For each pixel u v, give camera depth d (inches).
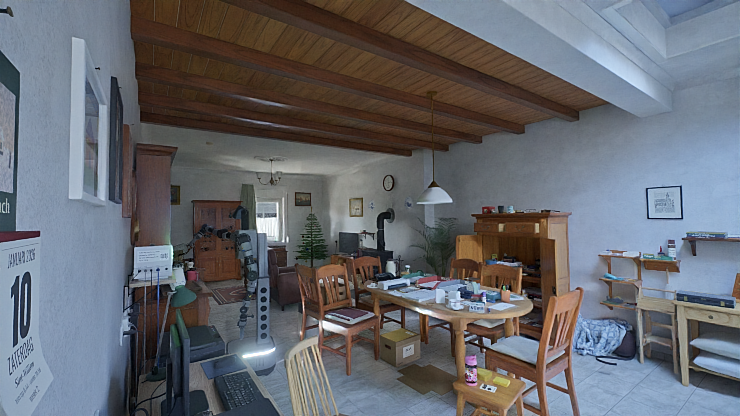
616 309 138.73
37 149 14.69
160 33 78.58
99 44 31.60
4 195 11.08
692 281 119.36
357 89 111.51
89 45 26.59
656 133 128.21
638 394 101.84
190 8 73.71
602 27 83.22
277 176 269.84
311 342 64.41
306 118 155.93
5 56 11.02
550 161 162.17
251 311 200.37
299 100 127.68
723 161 113.14
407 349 126.30
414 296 108.32
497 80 113.72
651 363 122.73
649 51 96.27
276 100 122.27
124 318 60.23
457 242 165.15
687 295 105.84
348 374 116.31
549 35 70.64
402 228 242.69
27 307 10.25
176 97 126.66
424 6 60.26
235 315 192.51
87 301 26.79
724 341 100.60
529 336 151.97
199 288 102.18
